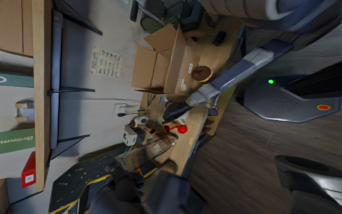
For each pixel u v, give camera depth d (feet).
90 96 1.816
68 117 1.695
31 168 1.178
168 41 1.171
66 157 1.896
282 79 2.227
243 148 3.313
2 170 1.379
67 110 1.652
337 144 2.166
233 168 3.485
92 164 1.833
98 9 1.484
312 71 2.432
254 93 2.555
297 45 0.710
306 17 0.369
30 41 0.862
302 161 0.607
